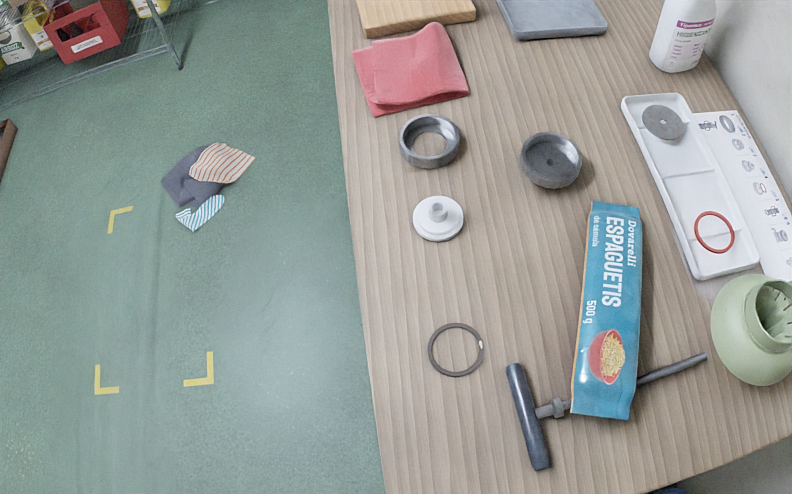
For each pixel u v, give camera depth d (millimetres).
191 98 2087
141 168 1937
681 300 618
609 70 803
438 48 801
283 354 1554
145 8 2119
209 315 1628
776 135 681
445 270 664
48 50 2203
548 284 644
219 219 1791
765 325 555
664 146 723
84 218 1854
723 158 710
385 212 708
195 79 2141
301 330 1585
